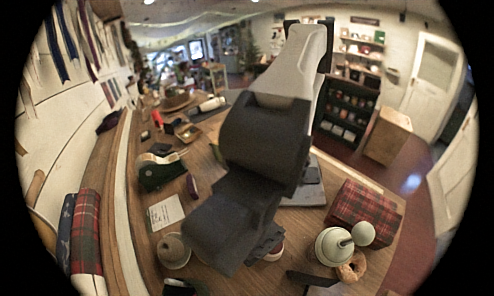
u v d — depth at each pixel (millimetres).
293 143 88
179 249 247
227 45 5713
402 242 534
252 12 3670
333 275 188
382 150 1250
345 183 334
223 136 115
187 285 166
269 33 3968
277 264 244
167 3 1655
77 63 171
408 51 1321
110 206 129
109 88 526
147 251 240
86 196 98
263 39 4292
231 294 187
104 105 416
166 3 1639
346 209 261
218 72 6625
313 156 506
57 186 84
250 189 112
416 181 934
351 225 236
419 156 1195
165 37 5275
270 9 3326
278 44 3955
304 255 251
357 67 2292
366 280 142
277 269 233
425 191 770
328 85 1647
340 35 2282
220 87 3598
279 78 123
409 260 360
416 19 822
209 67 3314
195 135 674
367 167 1352
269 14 3531
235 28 4942
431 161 1024
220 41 5878
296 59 131
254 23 4171
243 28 4688
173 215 367
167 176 475
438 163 707
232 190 109
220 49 6090
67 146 143
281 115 104
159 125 792
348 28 2088
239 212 91
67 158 134
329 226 299
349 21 2036
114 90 607
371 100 1220
